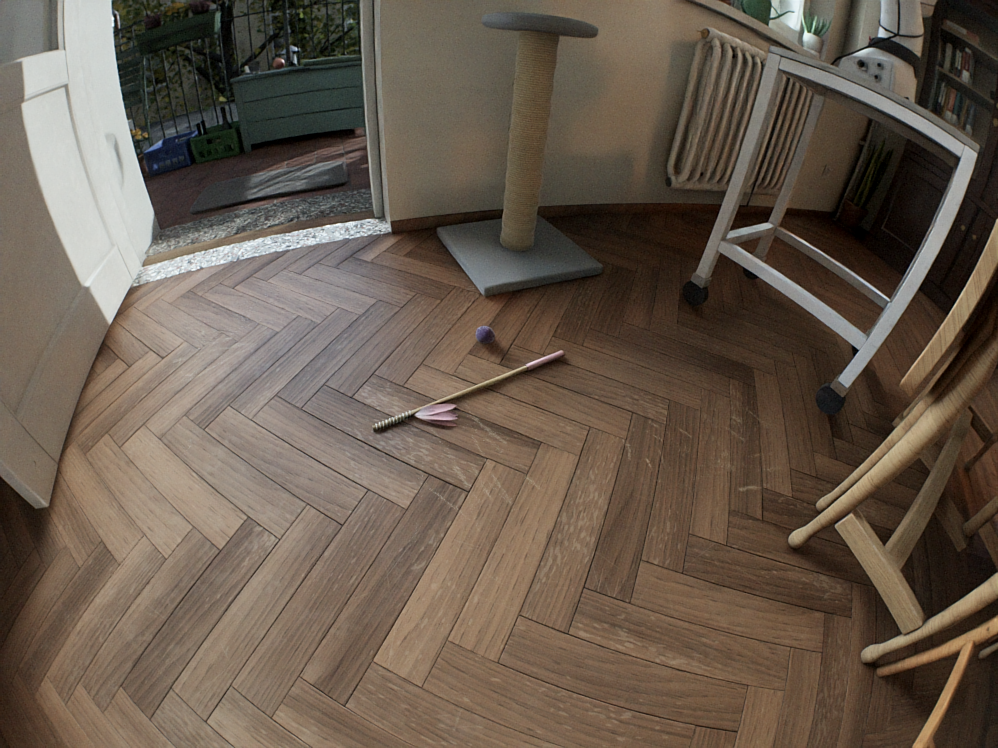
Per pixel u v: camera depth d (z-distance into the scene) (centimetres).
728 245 81.8
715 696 34.9
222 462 56.0
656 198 144.2
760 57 97.8
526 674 38.7
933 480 42.9
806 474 61.3
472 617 43.6
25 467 36.8
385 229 118.0
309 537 49.3
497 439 64.2
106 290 74.5
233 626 38.4
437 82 90.9
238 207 133.3
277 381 69.9
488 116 102.3
